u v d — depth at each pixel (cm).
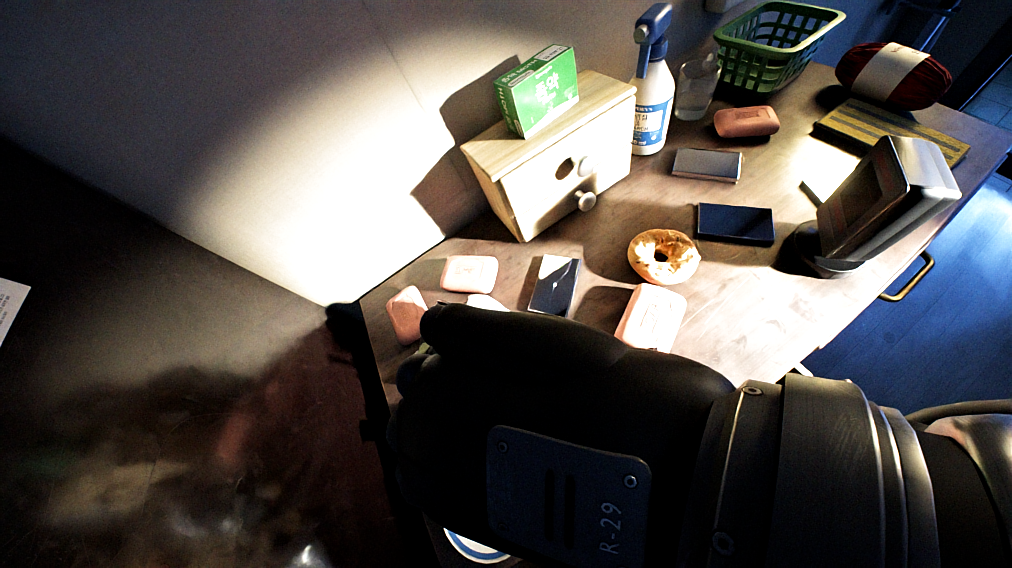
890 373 75.5
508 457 6.8
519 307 41.0
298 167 32.6
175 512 16.3
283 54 24.7
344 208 39.4
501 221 50.1
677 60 48.8
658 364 6.6
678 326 31.2
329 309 50.0
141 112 21.8
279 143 29.8
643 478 5.4
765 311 30.4
